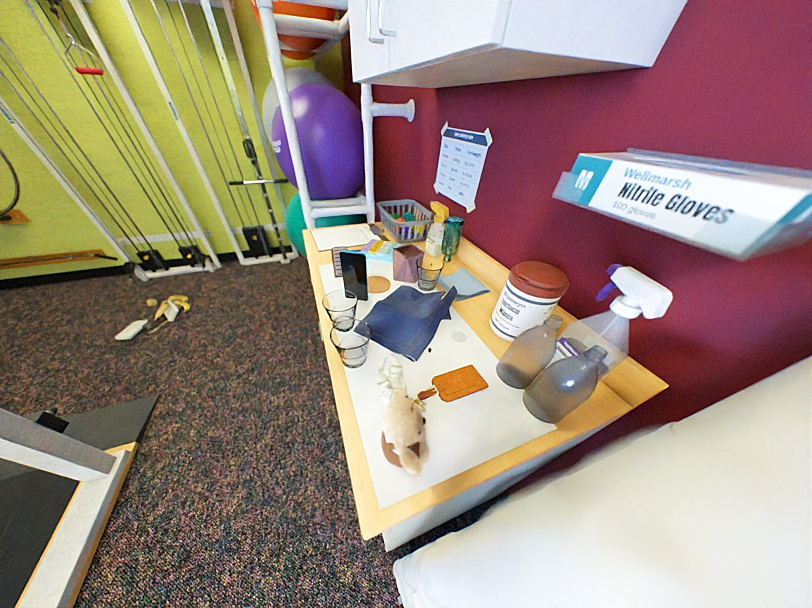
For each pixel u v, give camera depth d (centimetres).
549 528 6.5
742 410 9.3
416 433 31.8
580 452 64.7
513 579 7.1
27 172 176.0
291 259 270.7
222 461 116.9
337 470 115.4
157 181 203.2
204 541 95.5
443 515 63.8
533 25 29.3
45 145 170.9
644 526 5.7
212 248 241.6
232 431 127.6
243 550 93.9
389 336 60.3
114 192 198.5
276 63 85.1
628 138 42.2
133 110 165.8
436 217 86.6
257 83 186.7
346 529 99.4
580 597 5.2
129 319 189.9
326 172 118.2
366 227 115.9
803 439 7.5
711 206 27.2
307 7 112.3
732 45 31.0
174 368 156.5
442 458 40.1
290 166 118.8
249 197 222.6
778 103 28.9
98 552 92.3
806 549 5.3
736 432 8.2
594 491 6.7
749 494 6.0
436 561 19.0
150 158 193.0
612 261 48.4
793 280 30.5
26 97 155.9
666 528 5.6
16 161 171.1
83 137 174.5
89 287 220.1
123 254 216.7
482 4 28.8
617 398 49.9
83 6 137.4
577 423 45.6
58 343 169.4
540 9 28.5
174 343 172.5
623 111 42.1
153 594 84.9
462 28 32.4
